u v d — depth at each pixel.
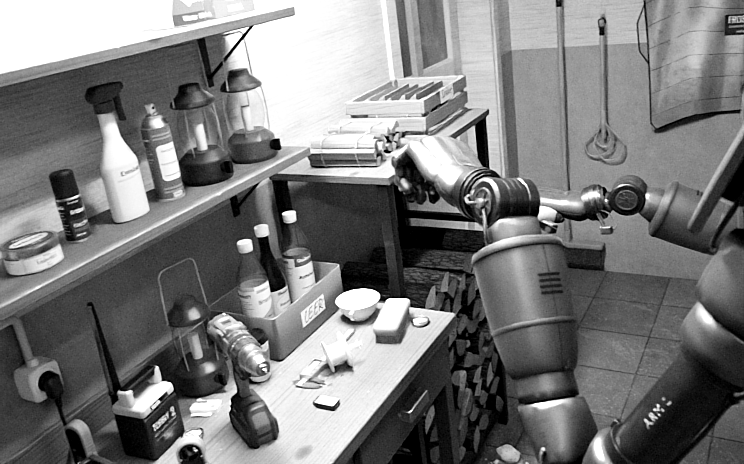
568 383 1.040
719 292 0.774
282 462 1.308
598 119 3.449
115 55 1.206
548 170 3.668
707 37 3.054
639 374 2.844
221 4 1.546
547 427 1.012
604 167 3.520
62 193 1.270
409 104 1.998
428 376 1.649
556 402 1.021
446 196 1.242
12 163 1.295
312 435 1.370
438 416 1.829
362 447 1.401
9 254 1.171
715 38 3.049
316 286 1.743
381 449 1.471
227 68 1.770
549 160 3.645
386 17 2.415
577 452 0.997
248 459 1.328
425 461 2.050
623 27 3.243
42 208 1.353
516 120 3.653
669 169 3.373
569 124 3.527
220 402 1.499
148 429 1.335
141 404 1.336
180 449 1.201
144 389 1.384
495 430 2.640
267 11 1.548
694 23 3.055
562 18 3.359
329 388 1.512
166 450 1.387
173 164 1.461
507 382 2.912
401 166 1.388
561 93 3.434
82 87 1.412
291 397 1.499
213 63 1.727
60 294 1.400
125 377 1.530
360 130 1.948
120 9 1.479
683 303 3.309
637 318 3.239
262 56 1.884
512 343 1.056
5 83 1.040
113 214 1.374
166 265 1.637
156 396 1.359
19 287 1.139
